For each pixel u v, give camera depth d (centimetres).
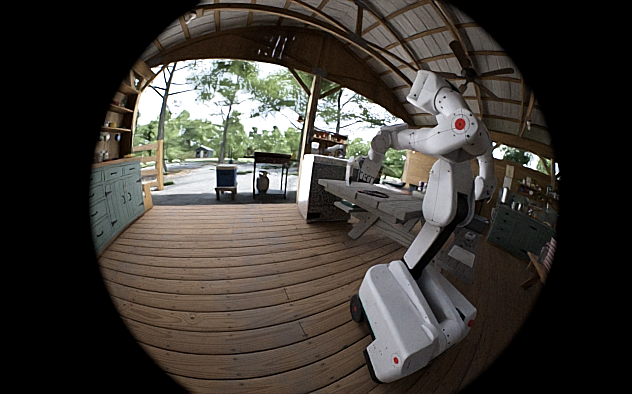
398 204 57.9
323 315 71.4
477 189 49.9
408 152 416.1
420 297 44.0
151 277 46.0
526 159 291.0
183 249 90.8
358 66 244.6
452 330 26.2
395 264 65.0
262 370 30.8
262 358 37.3
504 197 151.3
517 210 120.4
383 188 108.6
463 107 18.9
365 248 156.8
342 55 218.2
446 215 38.7
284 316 66.4
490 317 38.3
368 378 31.0
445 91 22.4
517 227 109.8
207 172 574.5
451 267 58.6
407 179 428.4
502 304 41.5
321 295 87.7
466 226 128.8
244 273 92.7
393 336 32.2
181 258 80.0
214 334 39.7
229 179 234.9
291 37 158.2
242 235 143.4
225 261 98.4
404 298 48.1
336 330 61.3
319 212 207.5
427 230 52.2
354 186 92.4
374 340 40.6
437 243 48.6
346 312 74.8
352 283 102.2
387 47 172.1
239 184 391.2
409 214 49.1
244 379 23.5
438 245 49.6
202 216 160.9
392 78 265.2
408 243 113.5
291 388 24.8
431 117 323.9
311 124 237.2
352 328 62.9
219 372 20.6
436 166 44.3
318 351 47.3
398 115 345.3
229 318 53.5
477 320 43.4
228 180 234.4
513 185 139.0
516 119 88.0
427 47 123.1
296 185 488.5
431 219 45.7
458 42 34.4
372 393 22.0
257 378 25.7
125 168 57.9
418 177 392.1
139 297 25.3
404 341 28.2
